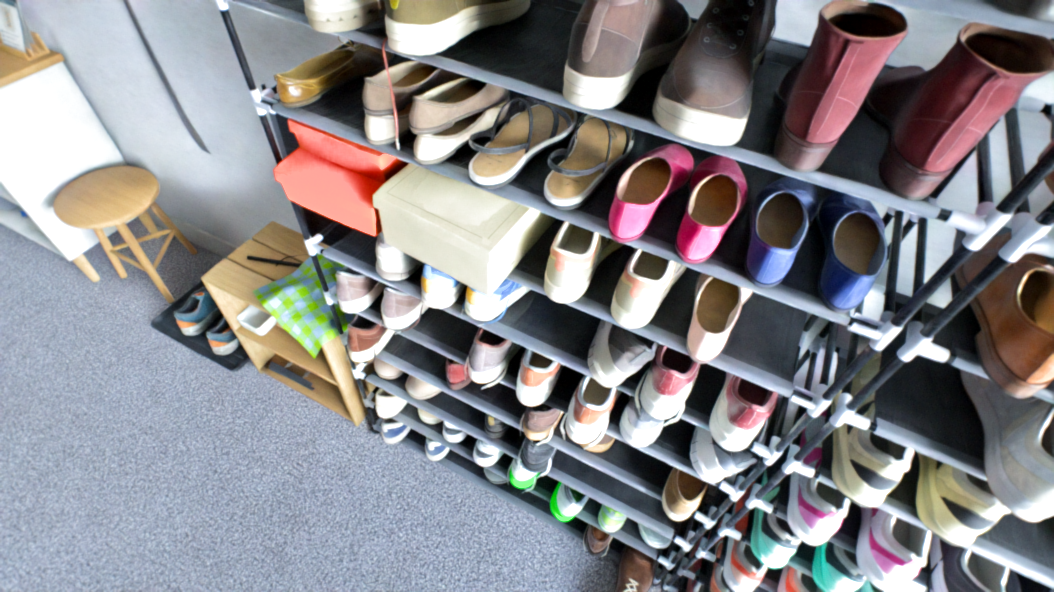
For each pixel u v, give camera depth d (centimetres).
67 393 183.6
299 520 160.0
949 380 79.3
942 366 80.8
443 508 163.6
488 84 83.0
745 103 53.9
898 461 74.6
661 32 64.5
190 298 197.0
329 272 149.9
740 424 82.1
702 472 97.9
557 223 97.8
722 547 126.0
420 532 159.0
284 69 130.8
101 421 177.6
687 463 103.3
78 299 209.0
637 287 75.4
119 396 183.5
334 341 147.3
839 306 62.6
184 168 190.3
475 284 84.4
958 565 86.6
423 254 87.2
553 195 72.7
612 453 122.4
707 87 52.5
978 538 80.4
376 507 163.1
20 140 173.8
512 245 83.5
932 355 60.8
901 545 85.1
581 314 105.7
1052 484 60.9
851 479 80.5
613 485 134.6
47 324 201.2
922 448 71.2
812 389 120.0
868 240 71.8
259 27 125.1
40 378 186.9
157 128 180.0
